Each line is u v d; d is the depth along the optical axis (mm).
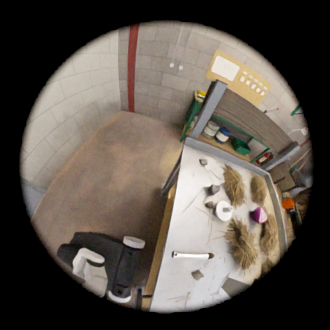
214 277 176
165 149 1533
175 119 1975
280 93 826
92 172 1042
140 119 1897
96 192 928
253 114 302
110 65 1007
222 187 377
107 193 959
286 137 300
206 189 354
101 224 766
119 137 1474
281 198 1582
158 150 1488
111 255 531
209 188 360
